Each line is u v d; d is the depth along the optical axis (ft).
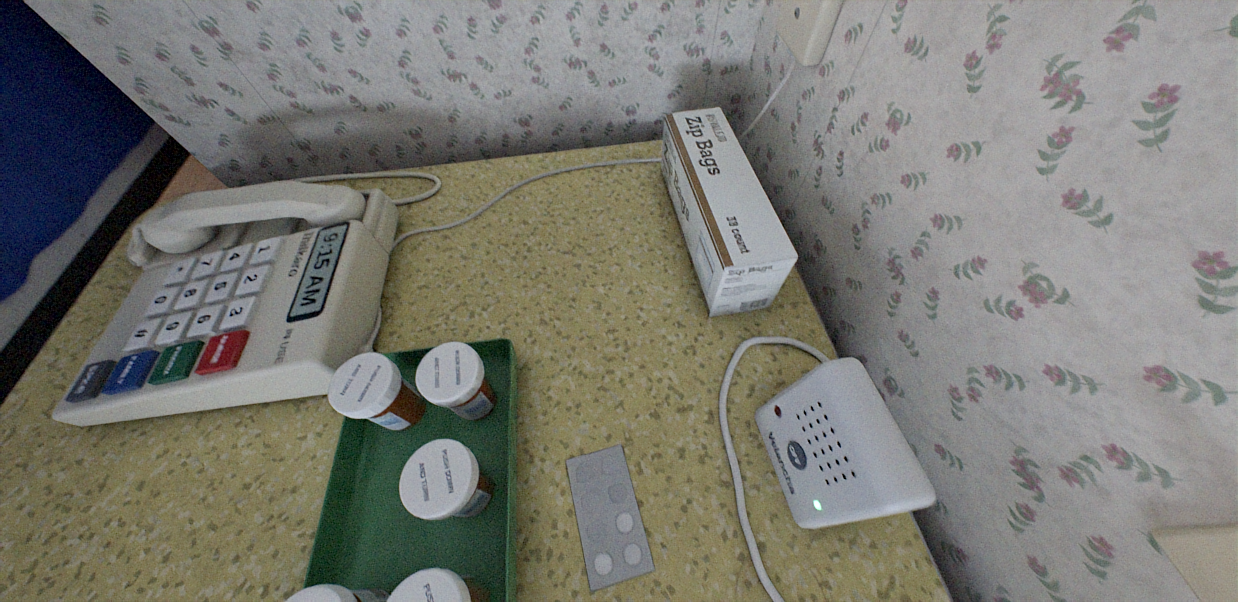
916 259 0.918
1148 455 0.559
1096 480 0.624
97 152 1.607
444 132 1.729
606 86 1.651
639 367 1.140
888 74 0.932
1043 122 0.635
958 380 0.848
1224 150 0.460
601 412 1.074
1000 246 0.726
